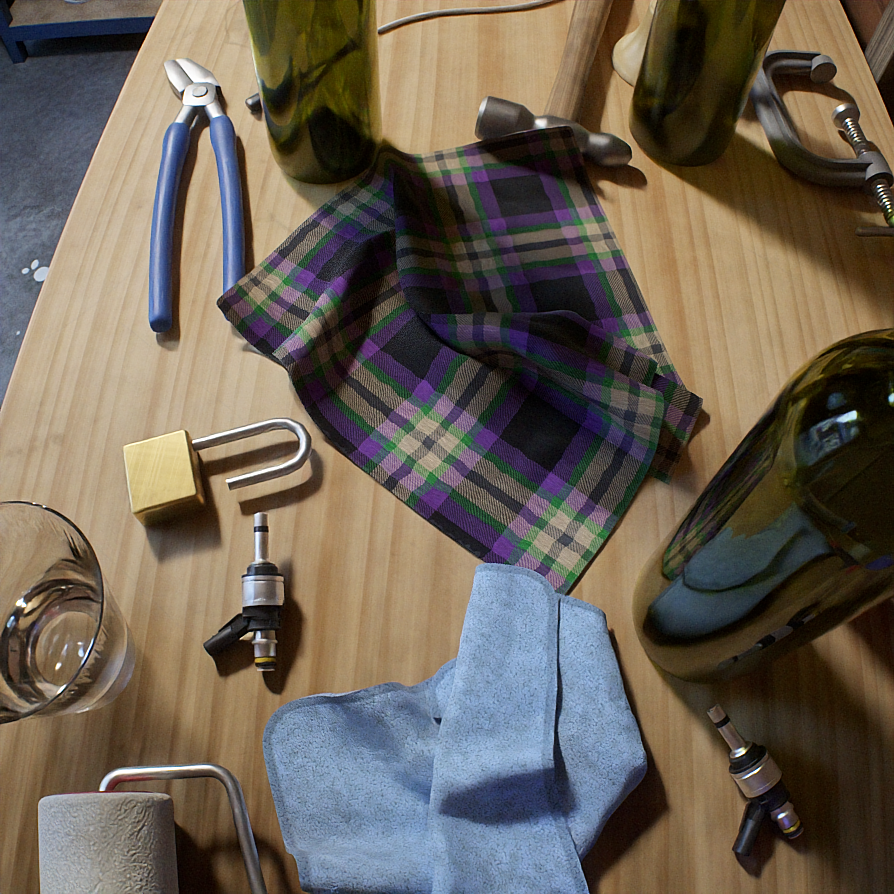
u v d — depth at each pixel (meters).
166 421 0.420
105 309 0.450
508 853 0.325
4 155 1.660
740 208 0.503
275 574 0.367
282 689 0.363
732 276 0.477
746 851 0.327
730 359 0.451
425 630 0.378
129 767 0.316
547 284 0.466
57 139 1.682
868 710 0.366
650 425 0.399
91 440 0.413
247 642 0.371
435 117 0.527
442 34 0.569
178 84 0.519
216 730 0.353
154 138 0.513
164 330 0.438
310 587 0.384
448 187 0.496
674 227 0.492
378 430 0.420
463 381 0.422
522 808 0.333
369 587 0.386
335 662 0.369
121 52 1.823
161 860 0.292
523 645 0.363
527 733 0.341
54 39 1.852
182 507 0.387
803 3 0.621
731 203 0.505
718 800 0.347
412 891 0.308
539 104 0.537
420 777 0.336
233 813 0.313
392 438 0.419
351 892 0.302
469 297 0.457
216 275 0.463
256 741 0.352
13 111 1.727
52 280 0.459
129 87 0.537
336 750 0.349
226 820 0.336
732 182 0.513
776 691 0.370
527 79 0.549
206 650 0.359
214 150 0.493
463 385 0.422
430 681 0.365
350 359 0.438
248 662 0.367
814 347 0.458
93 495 0.400
